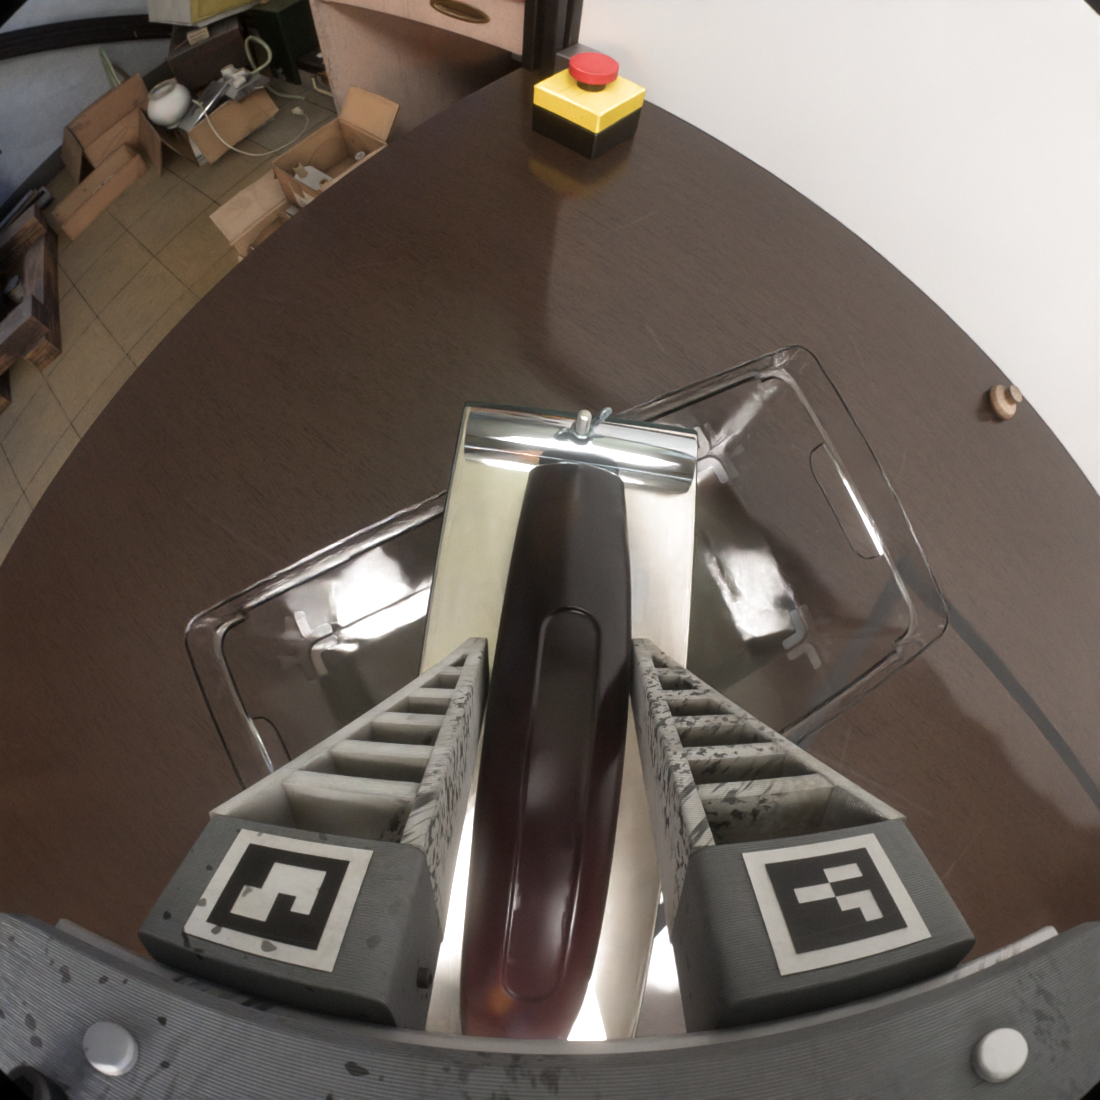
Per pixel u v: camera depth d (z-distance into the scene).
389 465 0.348
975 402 0.396
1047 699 0.350
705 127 0.426
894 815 0.061
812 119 0.347
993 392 0.389
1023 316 0.345
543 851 0.096
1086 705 0.352
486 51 1.157
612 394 0.367
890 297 0.408
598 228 0.395
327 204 0.387
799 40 0.286
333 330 0.364
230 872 0.051
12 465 1.021
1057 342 0.333
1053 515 0.383
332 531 0.338
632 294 0.385
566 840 0.097
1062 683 0.354
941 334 0.407
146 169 1.218
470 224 0.389
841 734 0.335
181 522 0.331
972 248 0.338
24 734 0.288
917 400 0.389
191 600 0.322
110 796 0.289
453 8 0.604
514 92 0.427
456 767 0.084
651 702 0.097
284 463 0.344
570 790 0.100
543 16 0.369
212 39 0.987
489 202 0.394
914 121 0.284
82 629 0.310
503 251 0.385
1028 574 0.369
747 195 0.417
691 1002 0.051
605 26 0.375
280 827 0.060
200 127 1.075
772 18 0.281
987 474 0.383
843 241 0.417
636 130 0.425
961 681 0.347
